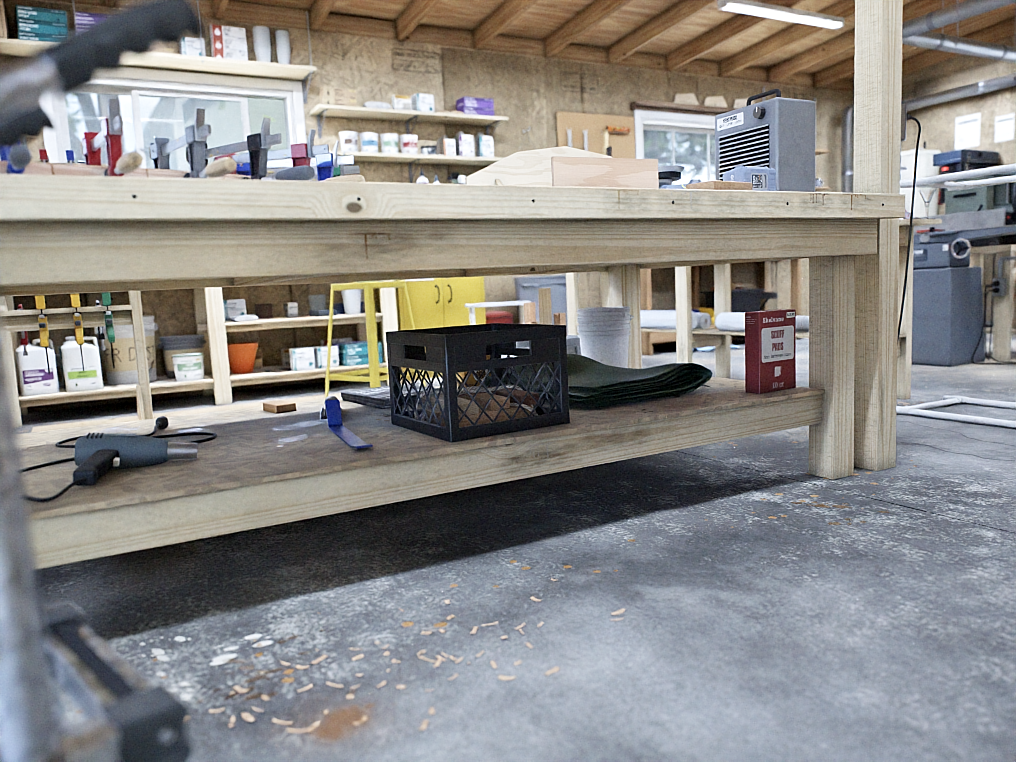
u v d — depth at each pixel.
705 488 2.204
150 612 1.514
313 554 1.806
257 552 1.840
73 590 1.651
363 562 1.736
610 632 1.330
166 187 1.237
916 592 1.432
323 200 1.359
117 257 1.263
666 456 2.623
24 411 4.451
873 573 1.531
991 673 1.137
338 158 1.792
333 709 1.127
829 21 5.638
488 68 5.759
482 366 1.739
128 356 4.412
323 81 5.186
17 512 0.488
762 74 7.110
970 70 6.877
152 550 1.893
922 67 7.103
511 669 1.219
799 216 1.933
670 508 2.029
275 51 5.022
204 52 4.668
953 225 4.684
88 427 2.183
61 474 1.584
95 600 1.589
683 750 0.988
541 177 2.595
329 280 2.539
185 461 1.653
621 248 1.748
